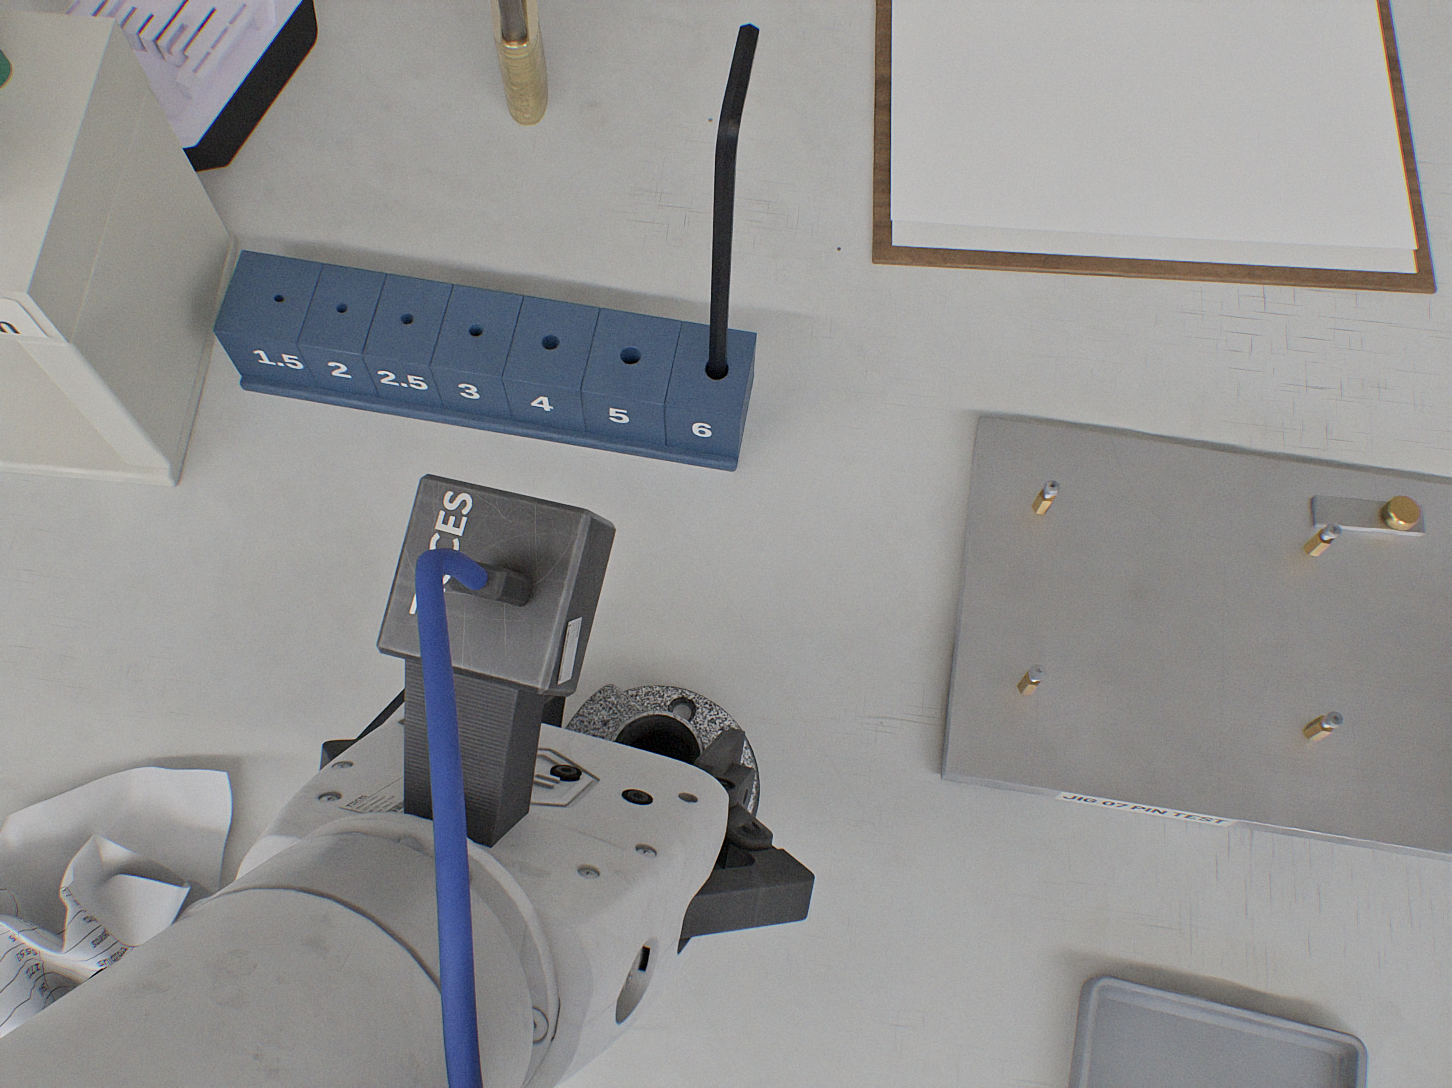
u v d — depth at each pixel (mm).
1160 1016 460
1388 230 575
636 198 584
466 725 313
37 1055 209
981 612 502
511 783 321
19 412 535
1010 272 571
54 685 503
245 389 545
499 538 310
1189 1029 459
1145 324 562
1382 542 513
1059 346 558
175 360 520
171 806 484
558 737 392
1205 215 578
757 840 395
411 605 312
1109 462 525
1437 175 591
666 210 581
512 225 578
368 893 272
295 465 536
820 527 528
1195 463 525
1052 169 586
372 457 538
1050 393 550
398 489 533
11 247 417
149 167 484
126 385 482
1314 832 473
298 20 590
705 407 502
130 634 510
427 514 314
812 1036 460
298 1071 225
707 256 573
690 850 349
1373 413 548
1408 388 552
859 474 537
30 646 508
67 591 517
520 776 325
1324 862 482
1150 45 611
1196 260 570
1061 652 497
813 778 492
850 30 618
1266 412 548
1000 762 482
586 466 537
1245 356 557
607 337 513
